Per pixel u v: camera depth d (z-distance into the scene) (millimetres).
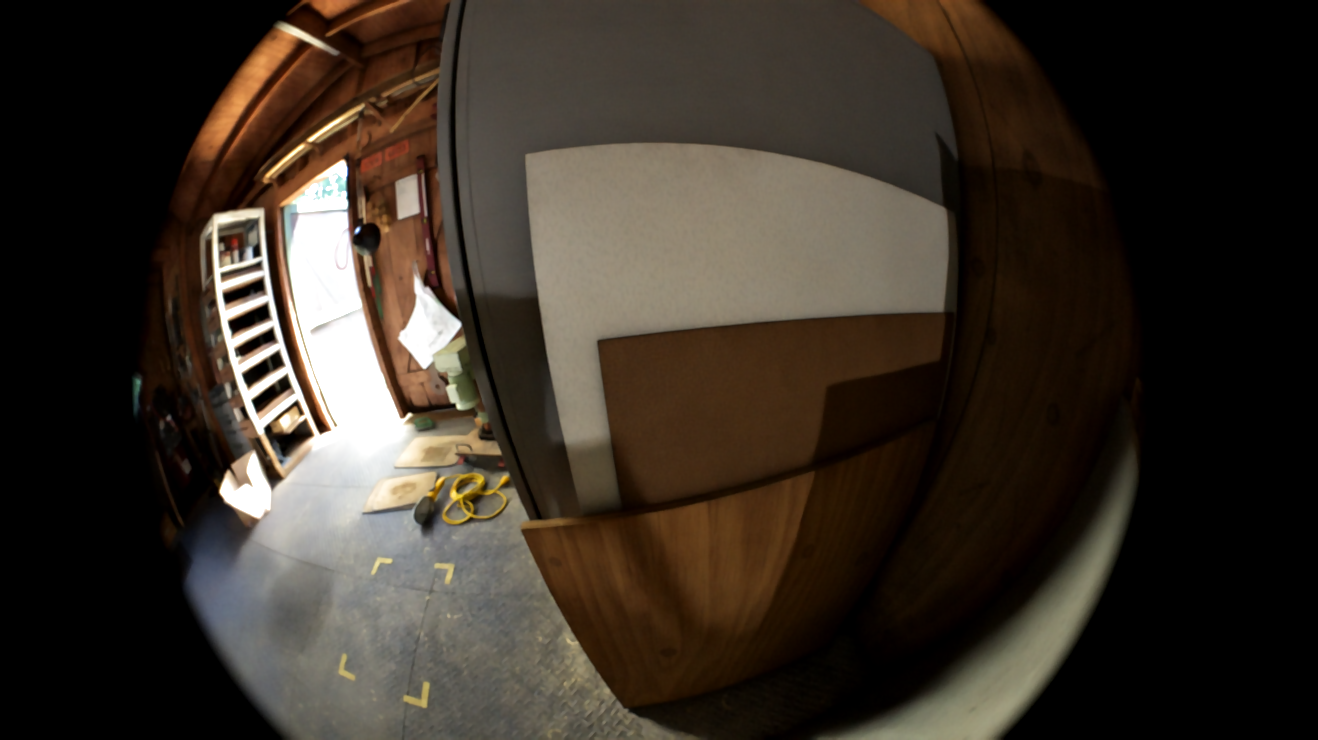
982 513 268
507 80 156
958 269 300
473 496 1229
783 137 208
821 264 241
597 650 344
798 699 429
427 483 1281
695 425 261
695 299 234
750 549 311
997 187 173
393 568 816
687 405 254
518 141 183
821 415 283
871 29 133
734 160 203
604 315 227
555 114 178
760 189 214
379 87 823
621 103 182
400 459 1465
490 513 1148
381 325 1673
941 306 284
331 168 1024
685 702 490
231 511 632
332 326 1791
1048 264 126
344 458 1446
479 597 782
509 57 145
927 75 157
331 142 965
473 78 147
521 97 166
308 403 1691
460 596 772
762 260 232
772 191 215
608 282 220
